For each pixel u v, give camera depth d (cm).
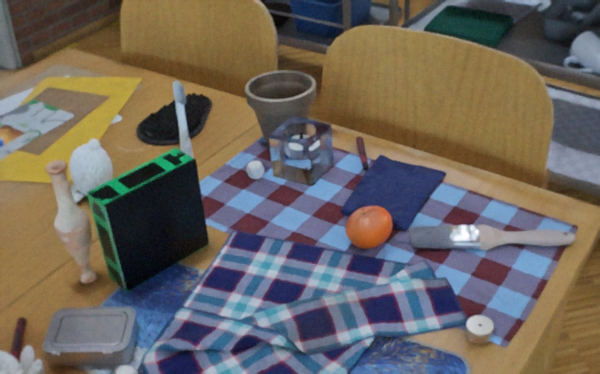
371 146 121.0
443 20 202.1
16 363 79.8
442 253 98.1
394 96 128.7
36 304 93.6
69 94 141.7
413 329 87.0
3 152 124.7
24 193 115.0
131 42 160.2
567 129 211.7
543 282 92.3
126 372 80.6
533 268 94.6
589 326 184.9
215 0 146.1
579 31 189.2
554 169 195.3
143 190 90.0
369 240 96.5
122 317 87.0
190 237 98.8
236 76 149.5
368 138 123.1
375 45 126.4
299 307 89.9
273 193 111.4
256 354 83.8
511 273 94.1
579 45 177.0
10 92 145.1
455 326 86.9
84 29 358.9
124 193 88.8
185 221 97.0
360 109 132.6
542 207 105.3
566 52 189.3
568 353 178.0
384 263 96.9
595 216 102.9
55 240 104.6
